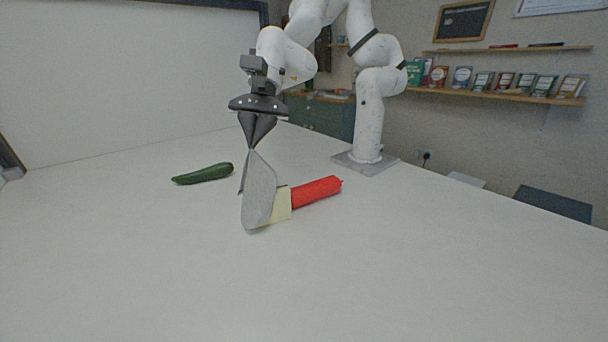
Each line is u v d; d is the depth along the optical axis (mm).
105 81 904
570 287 383
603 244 463
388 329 333
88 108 902
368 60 689
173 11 959
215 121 1243
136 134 1035
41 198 681
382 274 416
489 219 540
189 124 1163
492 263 430
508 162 1463
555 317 341
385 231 514
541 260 433
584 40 1089
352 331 333
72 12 787
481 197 620
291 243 490
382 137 2138
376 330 333
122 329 344
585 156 1202
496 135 1467
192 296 388
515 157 1428
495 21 1304
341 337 326
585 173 1221
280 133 1172
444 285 393
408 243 480
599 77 1089
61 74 823
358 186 689
